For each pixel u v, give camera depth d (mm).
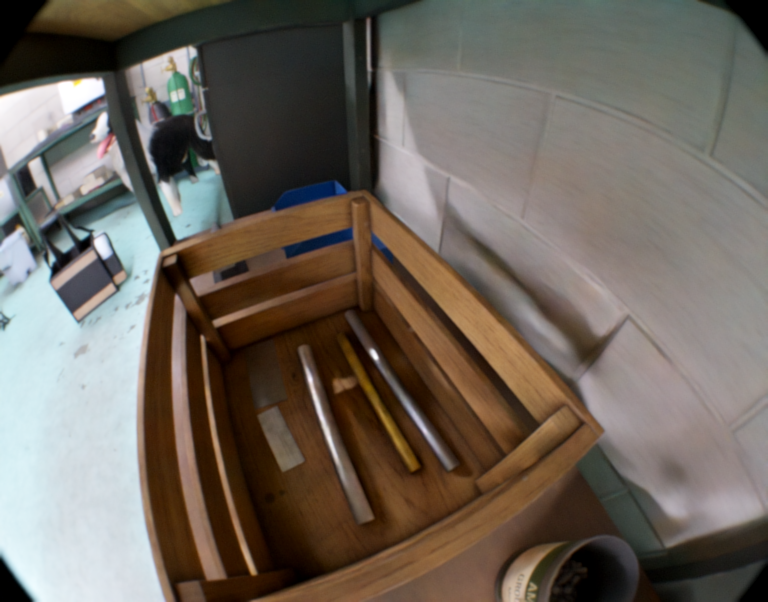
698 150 142
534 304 441
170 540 115
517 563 219
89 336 743
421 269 317
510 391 421
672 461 227
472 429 328
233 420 373
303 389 415
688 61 101
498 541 270
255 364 441
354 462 342
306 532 275
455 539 121
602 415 346
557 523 275
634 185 226
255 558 208
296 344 473
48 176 1264
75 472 411
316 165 976
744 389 137
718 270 159
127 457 486
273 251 677
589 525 263
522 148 355
